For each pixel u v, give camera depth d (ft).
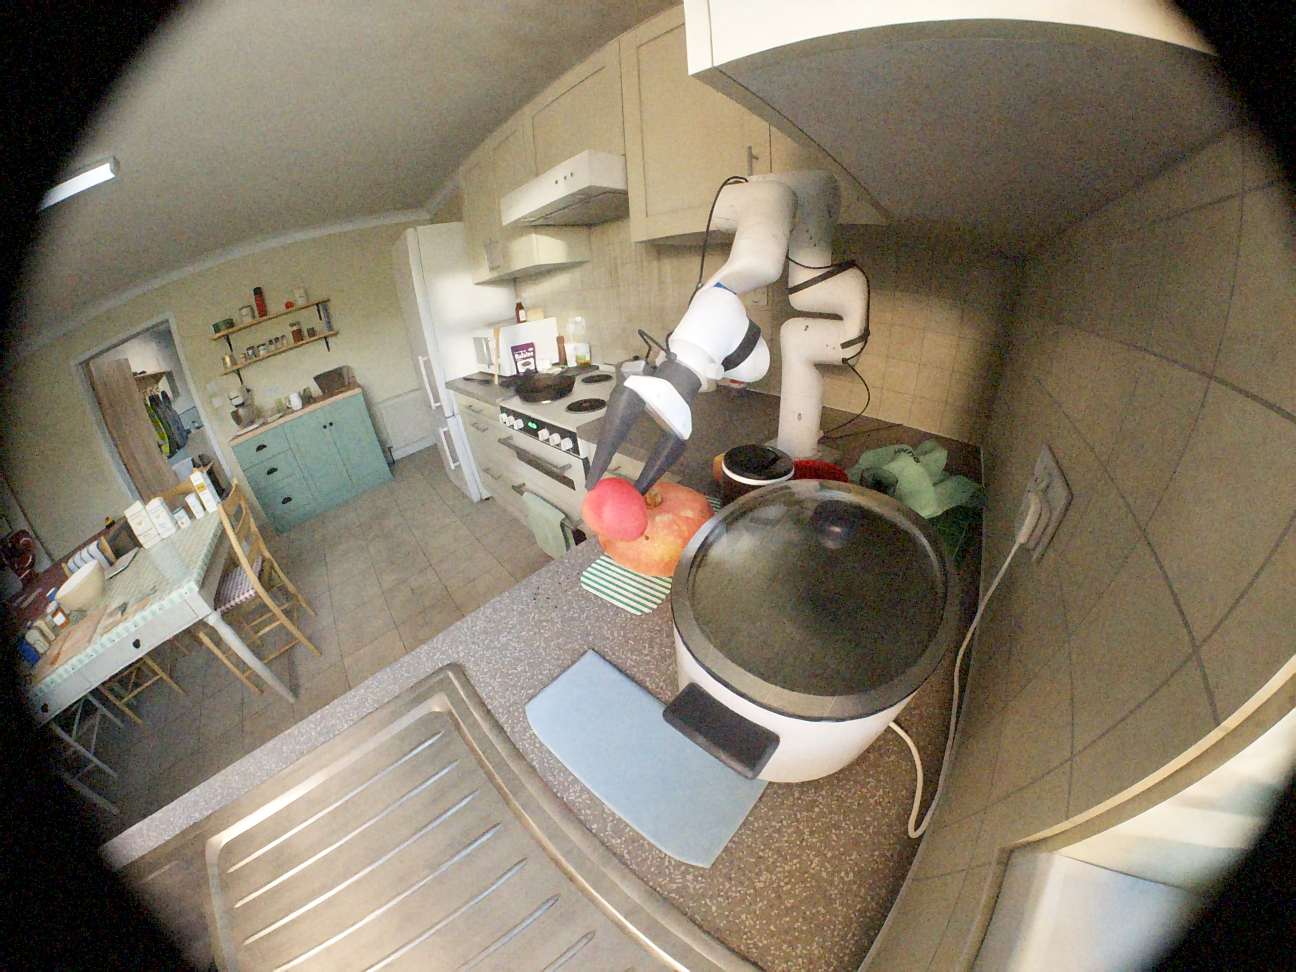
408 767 0.911
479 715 1.120
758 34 0.373
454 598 5.411
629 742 1.065
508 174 4.146
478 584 5.716
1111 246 0.567
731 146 2.319
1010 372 2.131
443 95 3.229
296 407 6.749
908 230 1.991
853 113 0.582
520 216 3.638
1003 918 0.223
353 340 8.395
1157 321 0.383
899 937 0.394
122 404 3.645
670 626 1.522
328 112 2.435
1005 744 0.600
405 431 10.261
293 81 1.542
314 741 0.881
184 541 2.648
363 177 4.882
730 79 0.502
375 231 7.681
